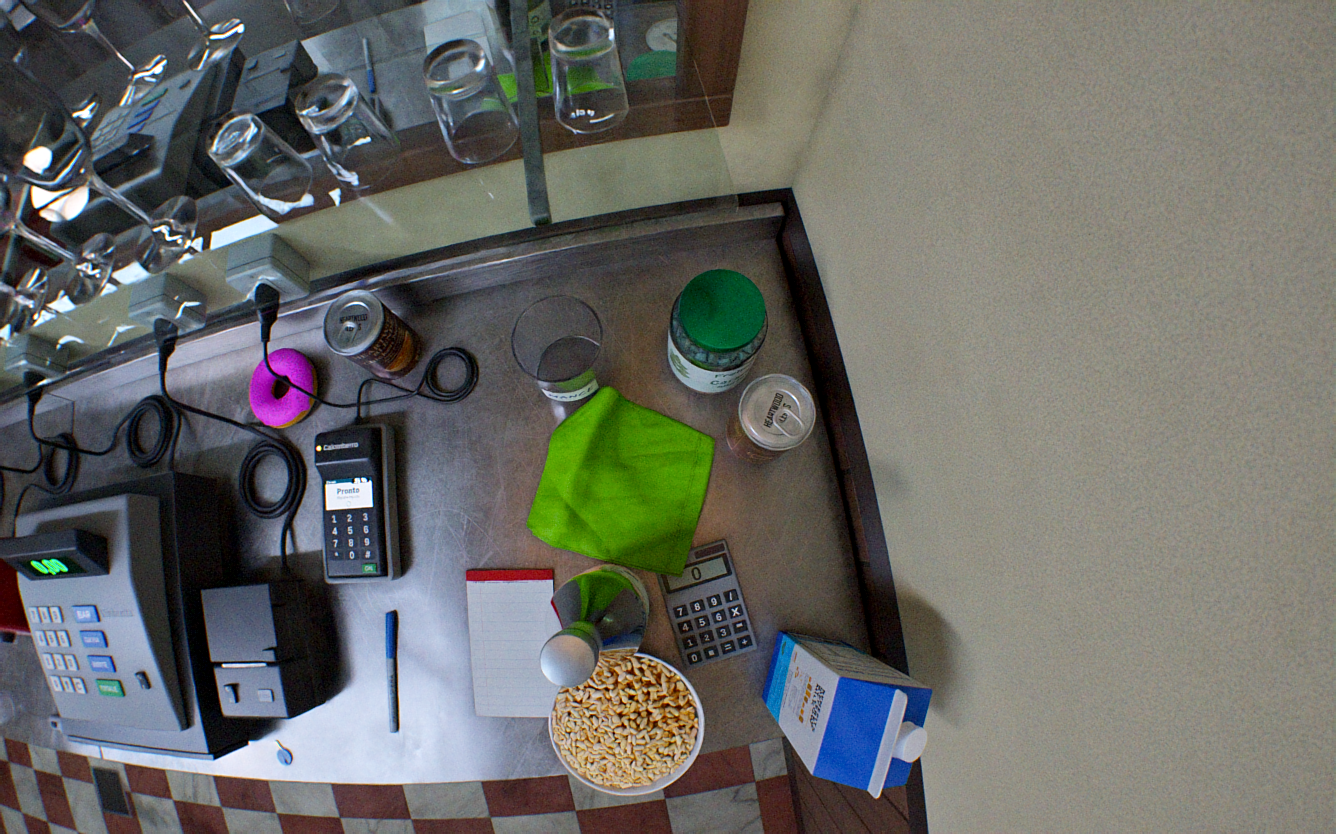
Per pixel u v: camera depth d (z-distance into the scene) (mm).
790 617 616
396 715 589
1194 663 177
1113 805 220
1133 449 217
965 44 269
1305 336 118
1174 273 176
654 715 515
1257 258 133
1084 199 219
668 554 617
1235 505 157
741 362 570
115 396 676
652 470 645
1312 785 100
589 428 619
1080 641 263
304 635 582
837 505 643
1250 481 149
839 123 471
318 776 567
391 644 599
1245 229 136
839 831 872
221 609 532
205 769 560
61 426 666
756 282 702
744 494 646
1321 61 83
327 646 606
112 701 474
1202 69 131
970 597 393
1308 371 119
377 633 611
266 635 527
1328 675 105
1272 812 116
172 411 670
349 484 609
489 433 662
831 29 400
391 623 605
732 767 1393
